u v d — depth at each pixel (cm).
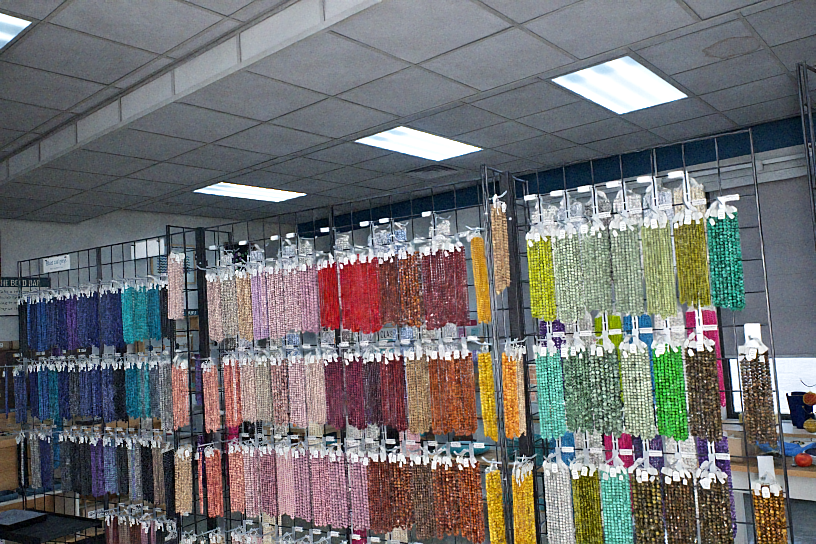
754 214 590.7
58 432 297.4
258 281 229.7
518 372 175.7
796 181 570.0
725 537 153.6
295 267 220.2
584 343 177.0
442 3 279.3
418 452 202.8
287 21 312.2
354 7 282.6
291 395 221.3
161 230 818.3
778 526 146.6
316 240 953.1
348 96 385.3
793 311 569.3
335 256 217.3
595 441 174.5
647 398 162.6
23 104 422.0
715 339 160.4
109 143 447.3
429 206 821.1
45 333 295.2
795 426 544.2
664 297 162.1
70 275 729.9
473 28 305.8
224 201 777.0
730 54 414.7
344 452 209.0
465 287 189.2
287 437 225.6
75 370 282.8
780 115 561.4
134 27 327.3
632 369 164.2
